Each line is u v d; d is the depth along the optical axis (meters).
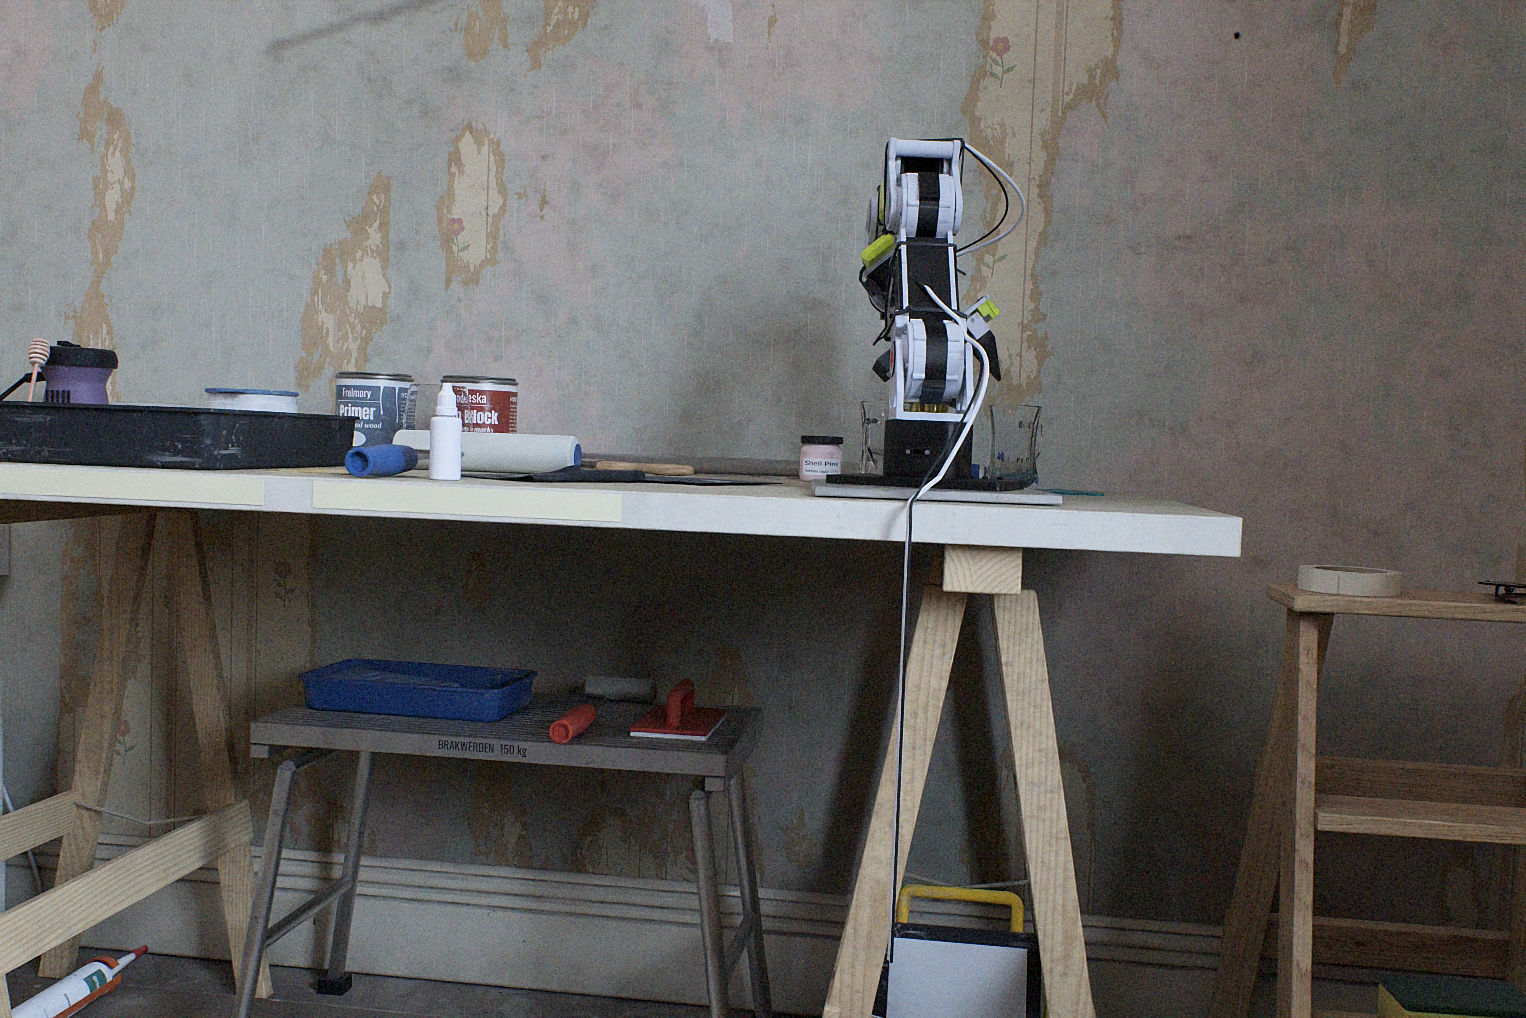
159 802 2.157
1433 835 1.492
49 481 1.354
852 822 2.007
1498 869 1.887
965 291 1.946
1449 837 1.490
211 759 1.997
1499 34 1.833
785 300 1.982
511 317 2.039
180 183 2.100
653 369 2.014
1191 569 1.923
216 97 2.085
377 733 1.697
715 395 2.003
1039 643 1.310
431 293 2.054
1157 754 1.942
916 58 1.939
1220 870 1.938
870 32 1.946
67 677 2.168
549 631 2.056
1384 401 1.876
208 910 2.131
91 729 2.021
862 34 1.948
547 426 2.040
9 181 2.139
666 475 1.760
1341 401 1.884
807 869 2.020
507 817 2.079
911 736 1.331
